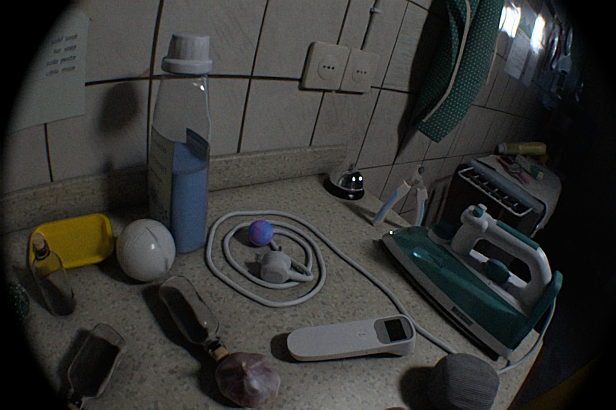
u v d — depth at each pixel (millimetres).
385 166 851
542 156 1686
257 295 375
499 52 909
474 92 687
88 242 351
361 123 692
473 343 382
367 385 306
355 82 593
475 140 1163
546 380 1309
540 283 341
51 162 330
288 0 422
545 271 337
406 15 578
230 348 306
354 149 729
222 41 404
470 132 1089
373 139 752
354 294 416
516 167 1087
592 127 2237
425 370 334
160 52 358
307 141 625
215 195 520
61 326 247
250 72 463
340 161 692
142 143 417
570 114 2645
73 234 351
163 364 266
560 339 1613
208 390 259
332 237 507
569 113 2652
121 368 244
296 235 489
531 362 368
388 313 401
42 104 278
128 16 299
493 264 398
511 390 318
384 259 493
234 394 239
